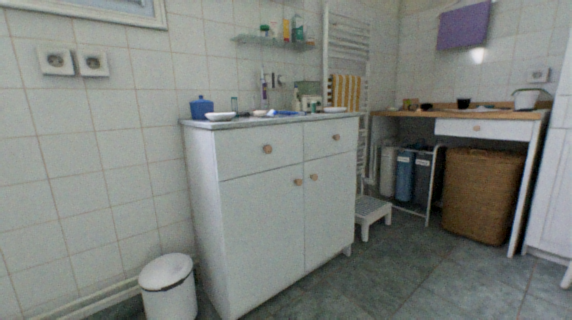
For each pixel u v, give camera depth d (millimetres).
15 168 760
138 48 912
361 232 1542
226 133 774
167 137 1025
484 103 1643
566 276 1096
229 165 798
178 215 1107
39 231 819
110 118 892
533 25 1417
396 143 2069
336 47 1581
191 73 1044
